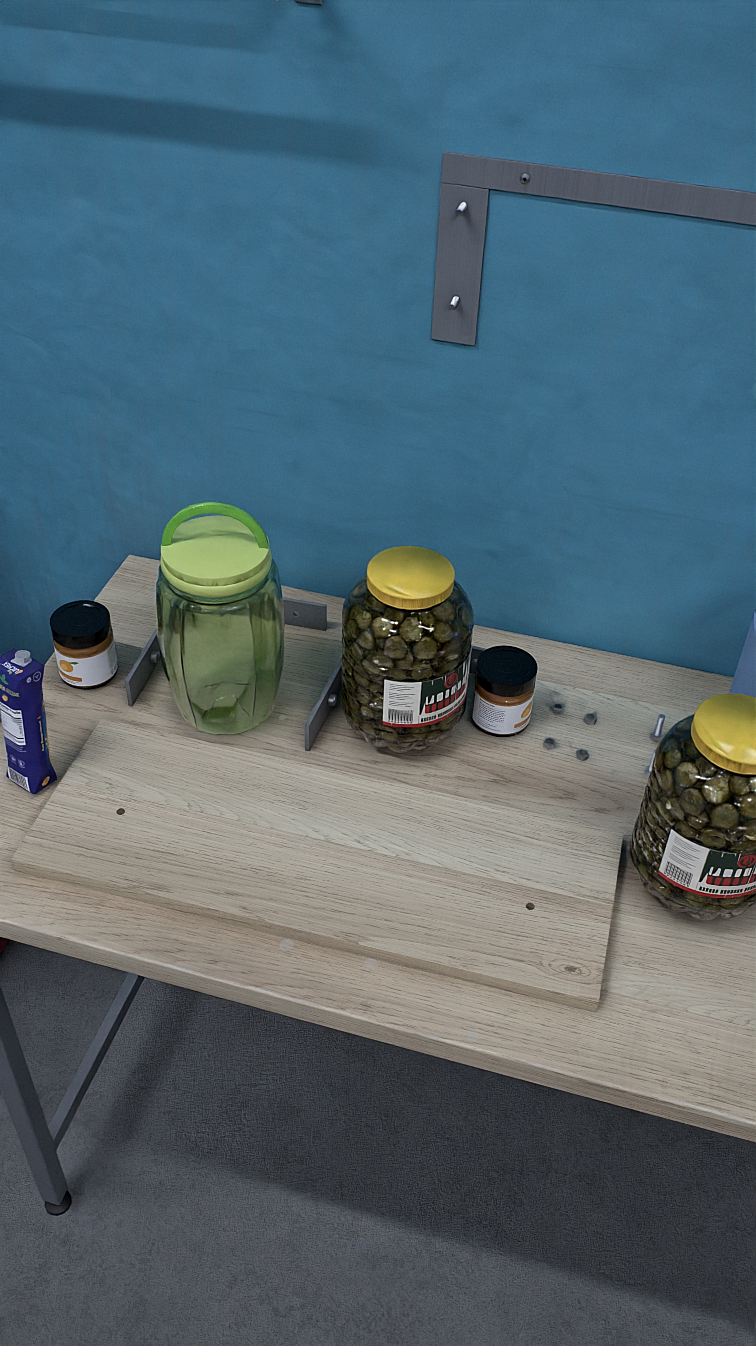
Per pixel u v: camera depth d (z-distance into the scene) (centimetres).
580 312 122.2
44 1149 159.4
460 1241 170.8
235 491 149.9
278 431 142.2
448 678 125.3
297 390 137.8
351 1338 160.4
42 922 114.6
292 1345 159.5
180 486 151.9
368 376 134.0
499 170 114.8
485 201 117.1
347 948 112.9
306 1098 186.8
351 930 113.1
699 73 104.8
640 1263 169.3
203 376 140.1
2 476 159.2
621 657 147.8
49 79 121.6
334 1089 188.2
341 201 121.6
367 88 113.6
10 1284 164.0
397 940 112.4
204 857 119.2
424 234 121.5
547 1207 175.0
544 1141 182.8
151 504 155.2
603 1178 178.7
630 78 106.6
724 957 114.4
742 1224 174.0
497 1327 162.1
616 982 111.8
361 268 125.8
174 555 121.6
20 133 126.4
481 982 110.8
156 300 135.2
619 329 122.3
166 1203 173.4
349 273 126.5
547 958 111.5
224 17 112.9
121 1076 188.5
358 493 144.9
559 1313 163.8
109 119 122.7
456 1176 178.1
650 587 141.9
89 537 162.1
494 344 127.2
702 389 124.0
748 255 113.9
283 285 129.6
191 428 145.5
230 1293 164.2
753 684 122.3
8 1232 169.3
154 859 118.7
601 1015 109.1
